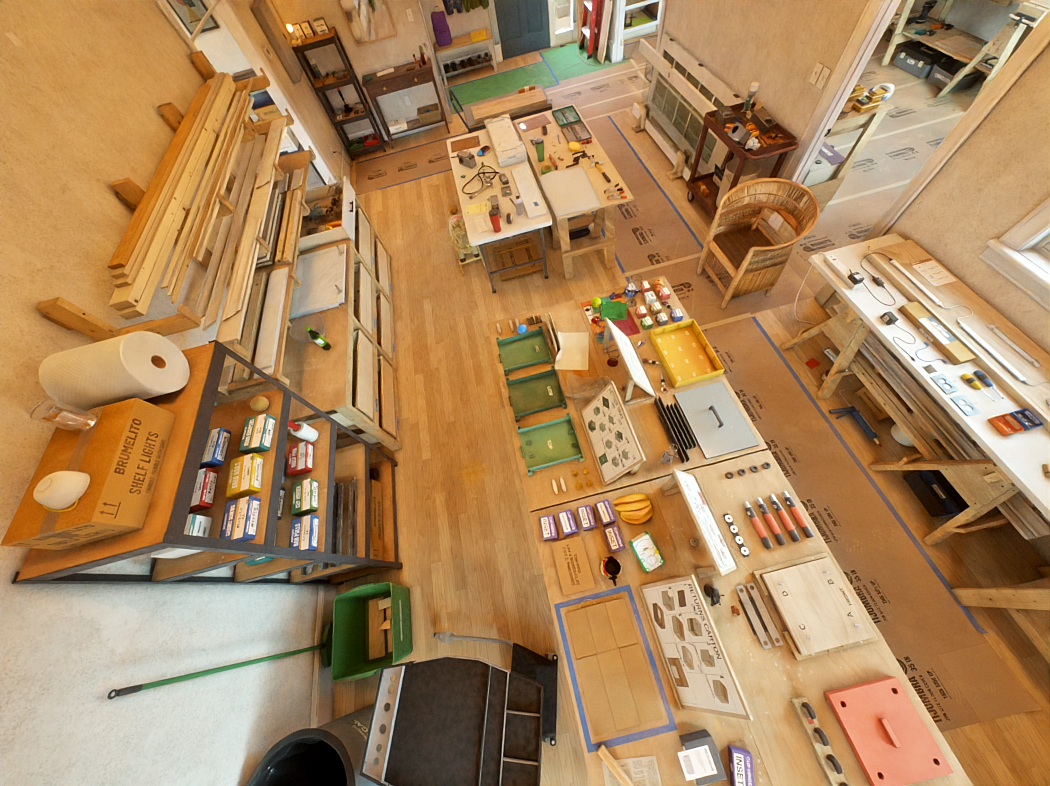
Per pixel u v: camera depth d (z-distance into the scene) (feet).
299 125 13.586
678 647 4.686
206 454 5.499
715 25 11.731
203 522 5.066
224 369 7.111
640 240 12.731
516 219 10.261
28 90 5.109
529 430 6.752
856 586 7.288
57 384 4.050
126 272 5.129
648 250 12.450
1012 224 6.345
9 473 3.946
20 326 4.351
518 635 7.663
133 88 6.804
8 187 4.598
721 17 11.408
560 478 6.210
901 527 7.659
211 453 5.495
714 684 4.224
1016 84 5.894
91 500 3.527
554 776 6.573
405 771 5.062
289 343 8.779
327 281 9.489
